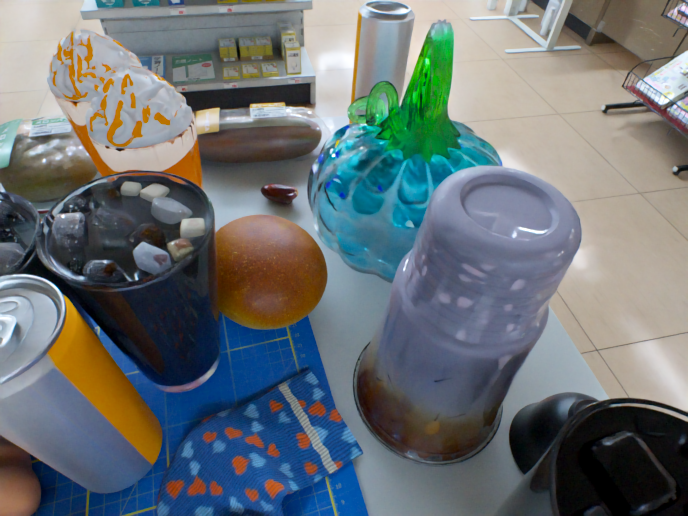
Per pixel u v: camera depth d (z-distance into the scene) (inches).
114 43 13.46
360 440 12.04
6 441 10.17
